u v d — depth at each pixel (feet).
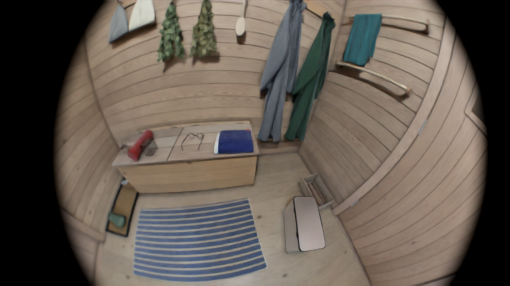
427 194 0.633
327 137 3.241
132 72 1.004
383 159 1.630
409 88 0.773
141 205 1.733
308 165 4.283
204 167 2.118
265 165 4.008
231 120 3.027
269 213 2.749
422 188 0.755
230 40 1.689
